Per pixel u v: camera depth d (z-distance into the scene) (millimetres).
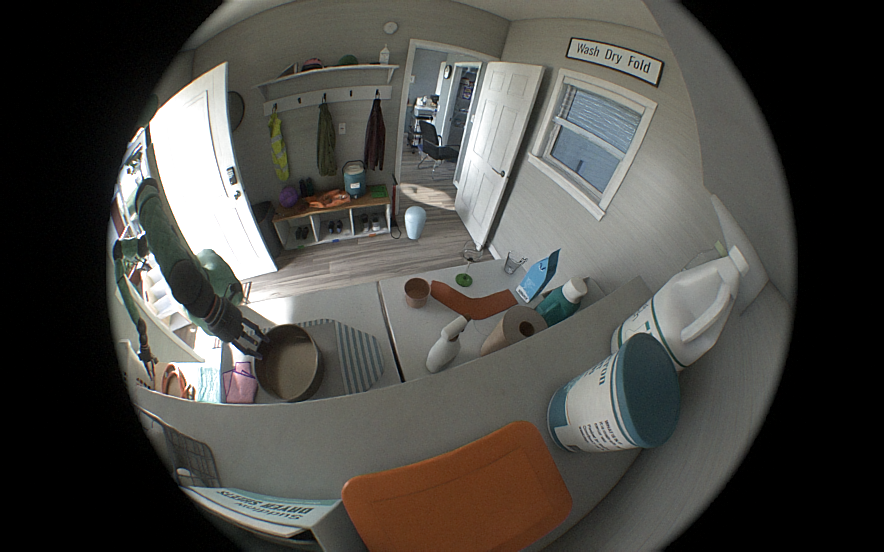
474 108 2574
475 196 2438
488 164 2073
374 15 874
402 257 2249
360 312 716
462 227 2794
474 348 713
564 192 1455
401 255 2265
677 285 188
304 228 2113
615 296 395
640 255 974
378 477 105
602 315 350
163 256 111
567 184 1393
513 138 1633
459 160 3283
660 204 784
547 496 103
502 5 864
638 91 632
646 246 926
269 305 627
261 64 719
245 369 389
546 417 216
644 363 134
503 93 1574
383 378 585
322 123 1427
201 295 194
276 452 121
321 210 1827
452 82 2913
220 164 800
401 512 86
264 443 121
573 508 121
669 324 183
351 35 965
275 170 1530
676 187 657
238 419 122
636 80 601
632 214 980
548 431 203
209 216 965
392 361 628
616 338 290
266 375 408
